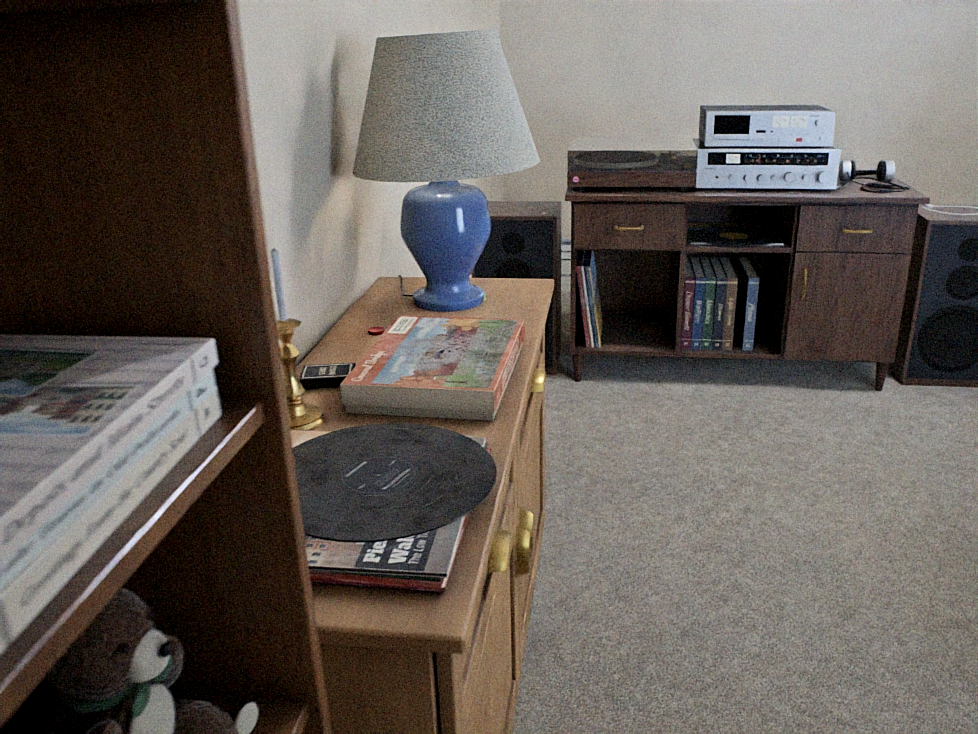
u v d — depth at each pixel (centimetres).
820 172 281.7
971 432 273.6
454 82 153.6
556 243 309.0
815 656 180.2
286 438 67.4
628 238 294.3
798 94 401.1
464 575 92.5
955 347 301.5
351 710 91.6
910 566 208.7
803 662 178.9
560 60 411.2
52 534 43.4
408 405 129.4
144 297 63.7
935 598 196.5
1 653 39.1
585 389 315.4
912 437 271.7
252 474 68.5
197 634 76.1
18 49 57.8
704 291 303.2
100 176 60.5
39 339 61.6
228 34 55.4
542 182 435.2
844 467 255.8
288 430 67.8
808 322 296.2
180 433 56.8
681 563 213.4
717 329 307.5
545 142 427.3
